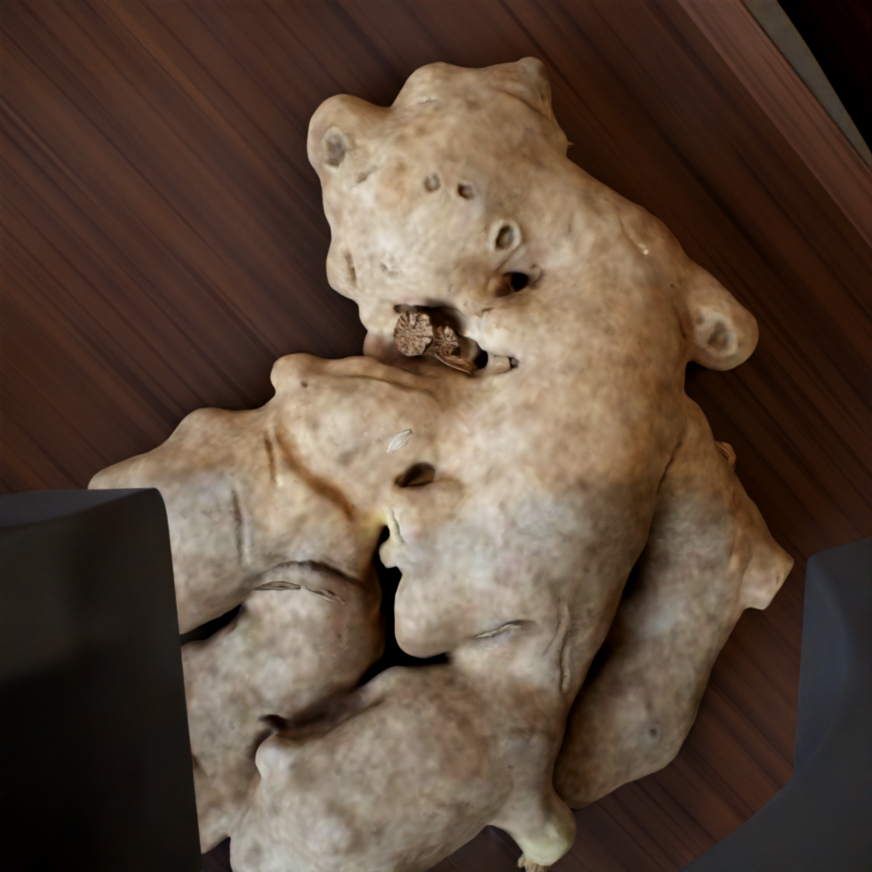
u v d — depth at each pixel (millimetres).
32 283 184
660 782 215
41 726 74
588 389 172
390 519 174
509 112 179
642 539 180
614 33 206
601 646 199
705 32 211
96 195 186
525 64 184
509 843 208
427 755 167
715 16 211
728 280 214
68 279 185
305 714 177
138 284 188
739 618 218
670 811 216
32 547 72
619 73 207
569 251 179
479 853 207
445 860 205
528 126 180
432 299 179
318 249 195
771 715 220
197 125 189
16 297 183
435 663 179
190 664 178
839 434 221
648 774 215
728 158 213
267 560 173
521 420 172
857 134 1040
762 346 216
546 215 178
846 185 219
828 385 220
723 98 212
